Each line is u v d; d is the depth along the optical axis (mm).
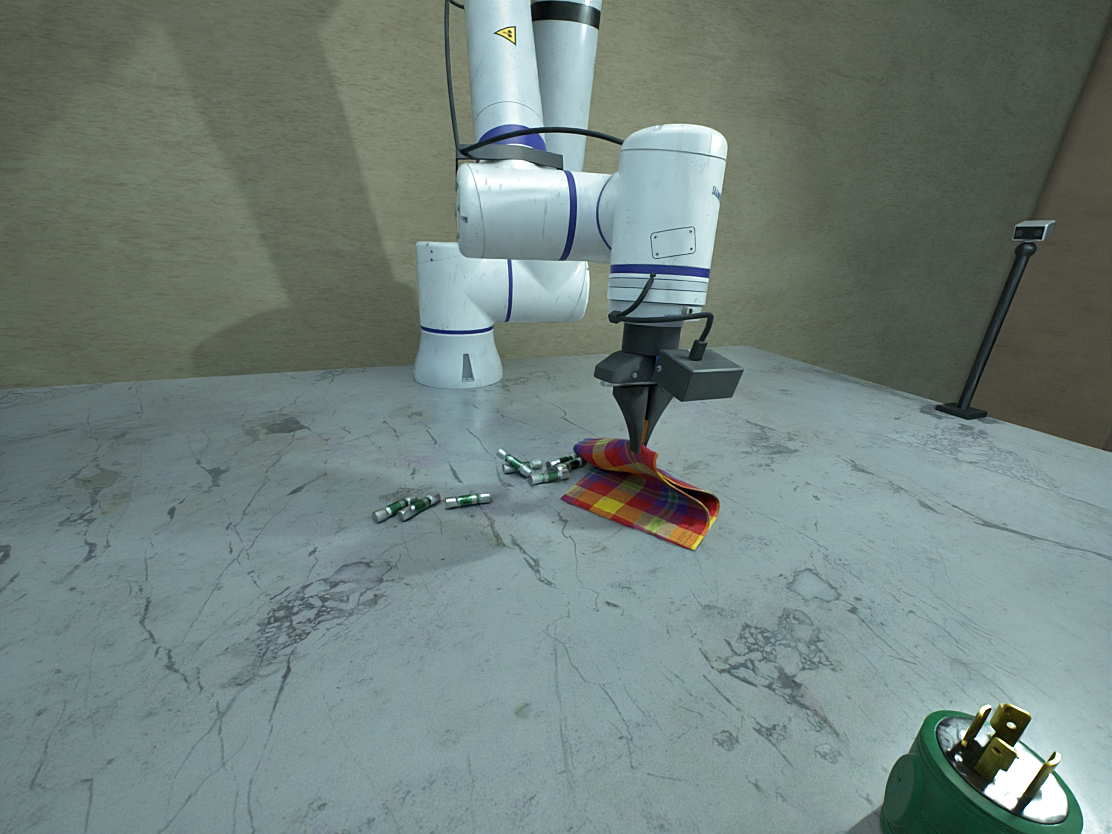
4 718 284
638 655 346
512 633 361
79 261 1031
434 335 917
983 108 1669
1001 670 347
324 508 512
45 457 596
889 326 1921
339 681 317
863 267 1761
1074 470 683
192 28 954
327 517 496
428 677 322
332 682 316
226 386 887
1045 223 763
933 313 1977
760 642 362
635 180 407
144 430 685
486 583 412
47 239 1001
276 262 1150
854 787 267
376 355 1308
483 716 298
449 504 515
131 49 938
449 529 485
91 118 955
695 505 515
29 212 977
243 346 1194
